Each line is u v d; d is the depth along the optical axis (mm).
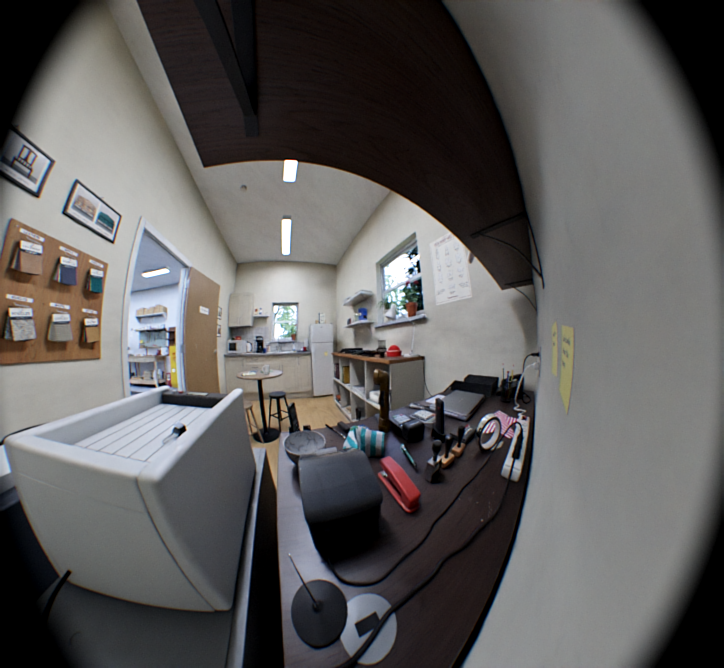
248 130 89
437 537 153
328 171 1565
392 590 87
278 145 138
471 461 311
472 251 445
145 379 1424
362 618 55
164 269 1530
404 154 181
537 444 167
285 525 184
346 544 161
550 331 146
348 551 156
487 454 304
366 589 93
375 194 2058
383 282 2535
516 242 286
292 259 3900
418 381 1552
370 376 1880
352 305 3303
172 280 2184
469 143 115
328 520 154
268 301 3715
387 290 2391
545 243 95
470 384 837
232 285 3065
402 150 173
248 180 1243
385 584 97
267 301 3701
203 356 1577
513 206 179
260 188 1477
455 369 1238
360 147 175
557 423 69
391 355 1723
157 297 1944
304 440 452
